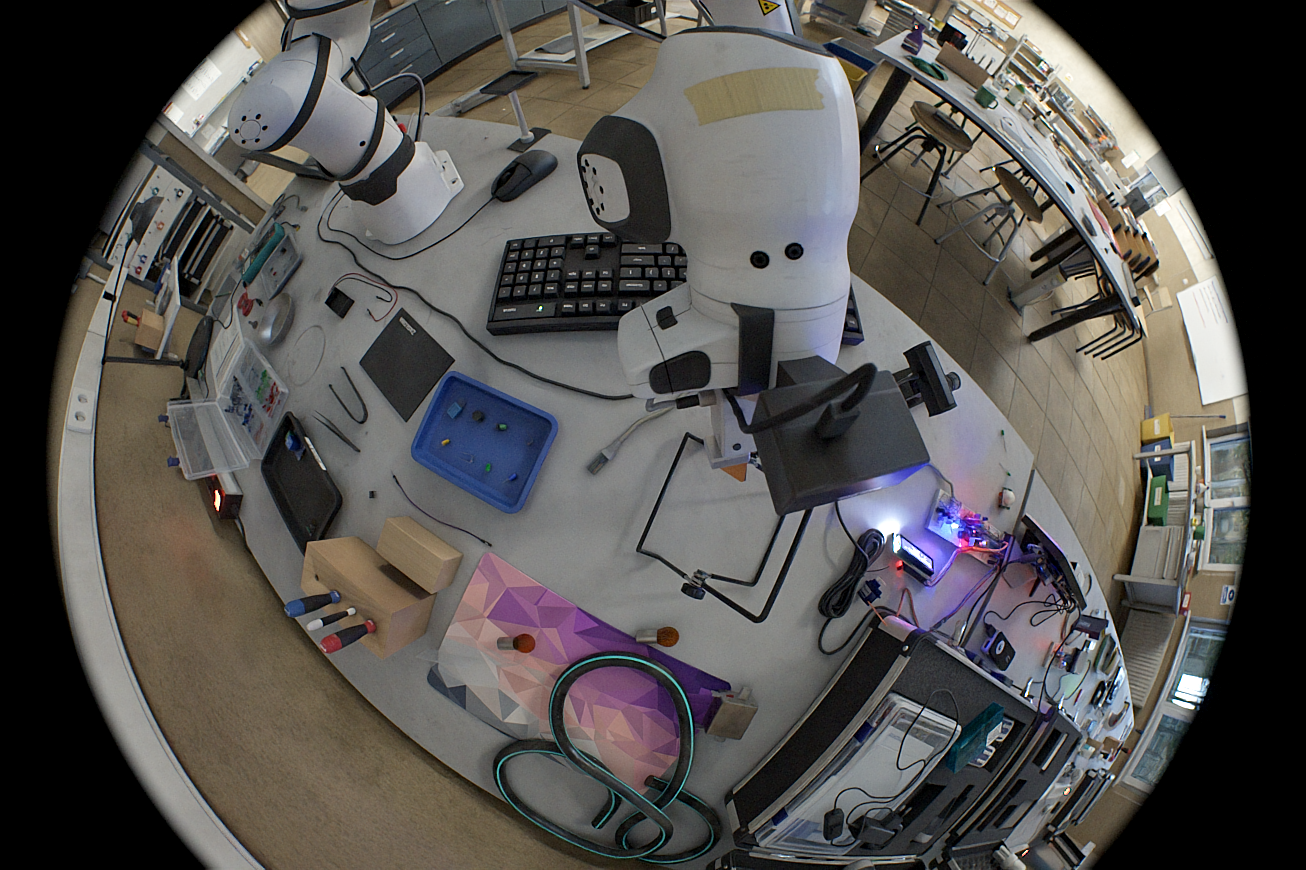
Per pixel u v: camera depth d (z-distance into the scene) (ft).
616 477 1.262
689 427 1.274
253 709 0.671
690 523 1.249
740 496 1.255
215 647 0.698
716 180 0.364
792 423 0.439
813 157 0.303
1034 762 0.815
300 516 1.242
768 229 0.392
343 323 1.325
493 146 1.406
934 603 1.213
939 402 1.084
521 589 1.223
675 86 0.294
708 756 1.171
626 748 1.168
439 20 2.789
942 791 0.835
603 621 1.219
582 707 1.185
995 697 0.875
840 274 0.458
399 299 1.328
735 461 0.892
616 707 1.185
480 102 4.221
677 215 0.489
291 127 0.385
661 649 1.213
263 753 0.540
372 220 1.180
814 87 0.234
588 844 1.059
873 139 4.166
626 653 1.167
